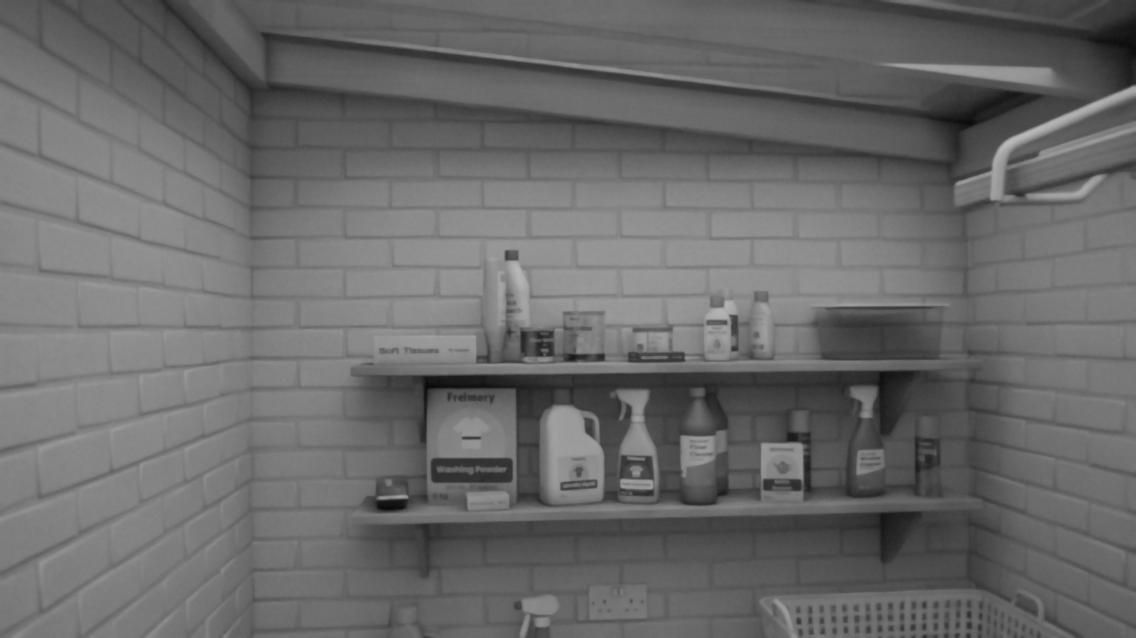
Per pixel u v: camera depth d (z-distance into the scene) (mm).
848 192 2280
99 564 1310
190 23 1681
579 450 2056
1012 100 2092
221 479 1907
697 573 2240
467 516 1971
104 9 1333
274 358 2166
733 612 2244
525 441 2207
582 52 2230
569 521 2213
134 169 1448
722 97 2202
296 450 2167
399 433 2184
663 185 2245
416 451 2187
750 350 2196
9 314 1069
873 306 2083
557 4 1546
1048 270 1960
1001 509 2146
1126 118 1641
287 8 2176
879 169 2289
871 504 2043
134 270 1448
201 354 1780
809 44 1581
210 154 1852
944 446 2293
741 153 2261
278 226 2166
